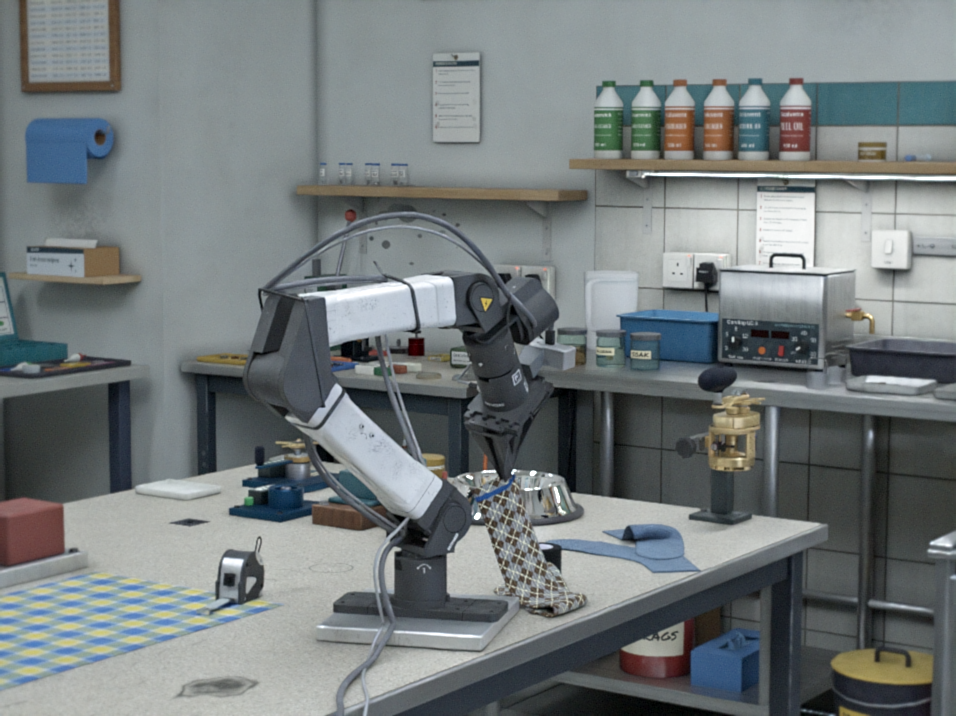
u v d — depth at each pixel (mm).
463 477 3017
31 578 2520
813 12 4510
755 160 4466
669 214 4773
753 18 4598
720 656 4226
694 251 4744
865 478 4478
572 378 4261
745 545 2752
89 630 2267
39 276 4964
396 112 5215
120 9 4904
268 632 2264
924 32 4364
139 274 4952
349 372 4748
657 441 4852
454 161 5122
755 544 2759
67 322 5116
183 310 4979
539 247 4997
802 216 4562
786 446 4652
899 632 4533
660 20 4738
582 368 4337
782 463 4663
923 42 4367
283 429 5340
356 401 4692
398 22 5183
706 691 4215
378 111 5248
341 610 2279
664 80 4747
